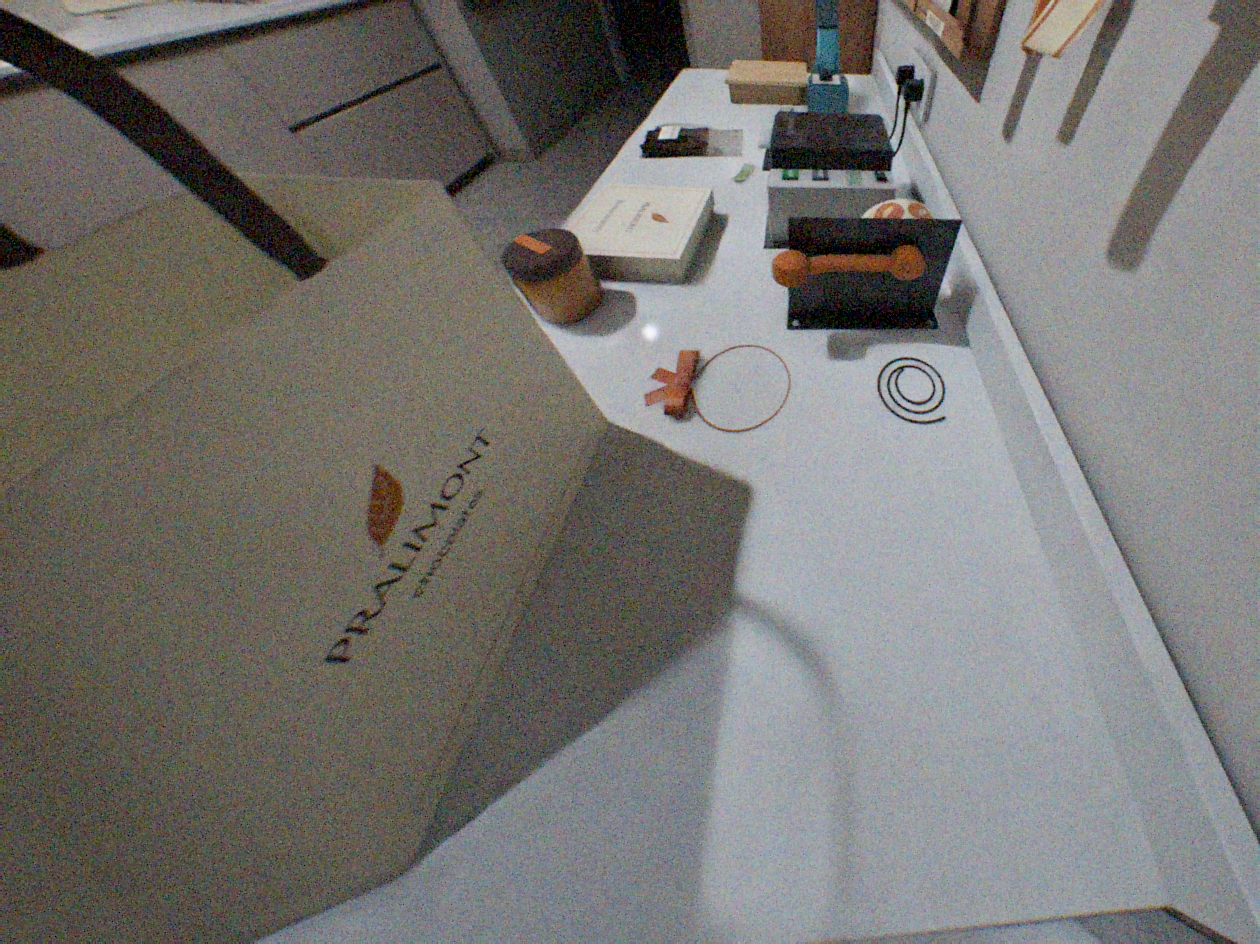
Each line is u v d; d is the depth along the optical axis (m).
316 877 0.161
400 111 1.856
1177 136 0.223
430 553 0.205
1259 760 0.181
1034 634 0.278
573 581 0.287
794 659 0.263
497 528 0.247
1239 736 0.189
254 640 0.141
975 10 0.341
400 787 0.194
